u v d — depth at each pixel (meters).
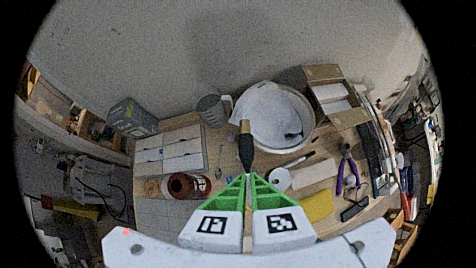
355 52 0.303
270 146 0.368
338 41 0.281
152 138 0.546
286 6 0.208
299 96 0.372
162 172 0.475
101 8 0.102
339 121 0.280
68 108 1.539
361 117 0.262
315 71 0.357
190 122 0.558
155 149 0.520
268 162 0.431
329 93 0.354
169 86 0.438
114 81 0.334
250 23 0.264
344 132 0.397
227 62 0.386
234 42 0.319
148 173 0.484
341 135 0.397
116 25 0.172
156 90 0.440
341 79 0.345
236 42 0.320
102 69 0.268
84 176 0.595
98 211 1.176
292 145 0.333
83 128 0.908
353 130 0.388
